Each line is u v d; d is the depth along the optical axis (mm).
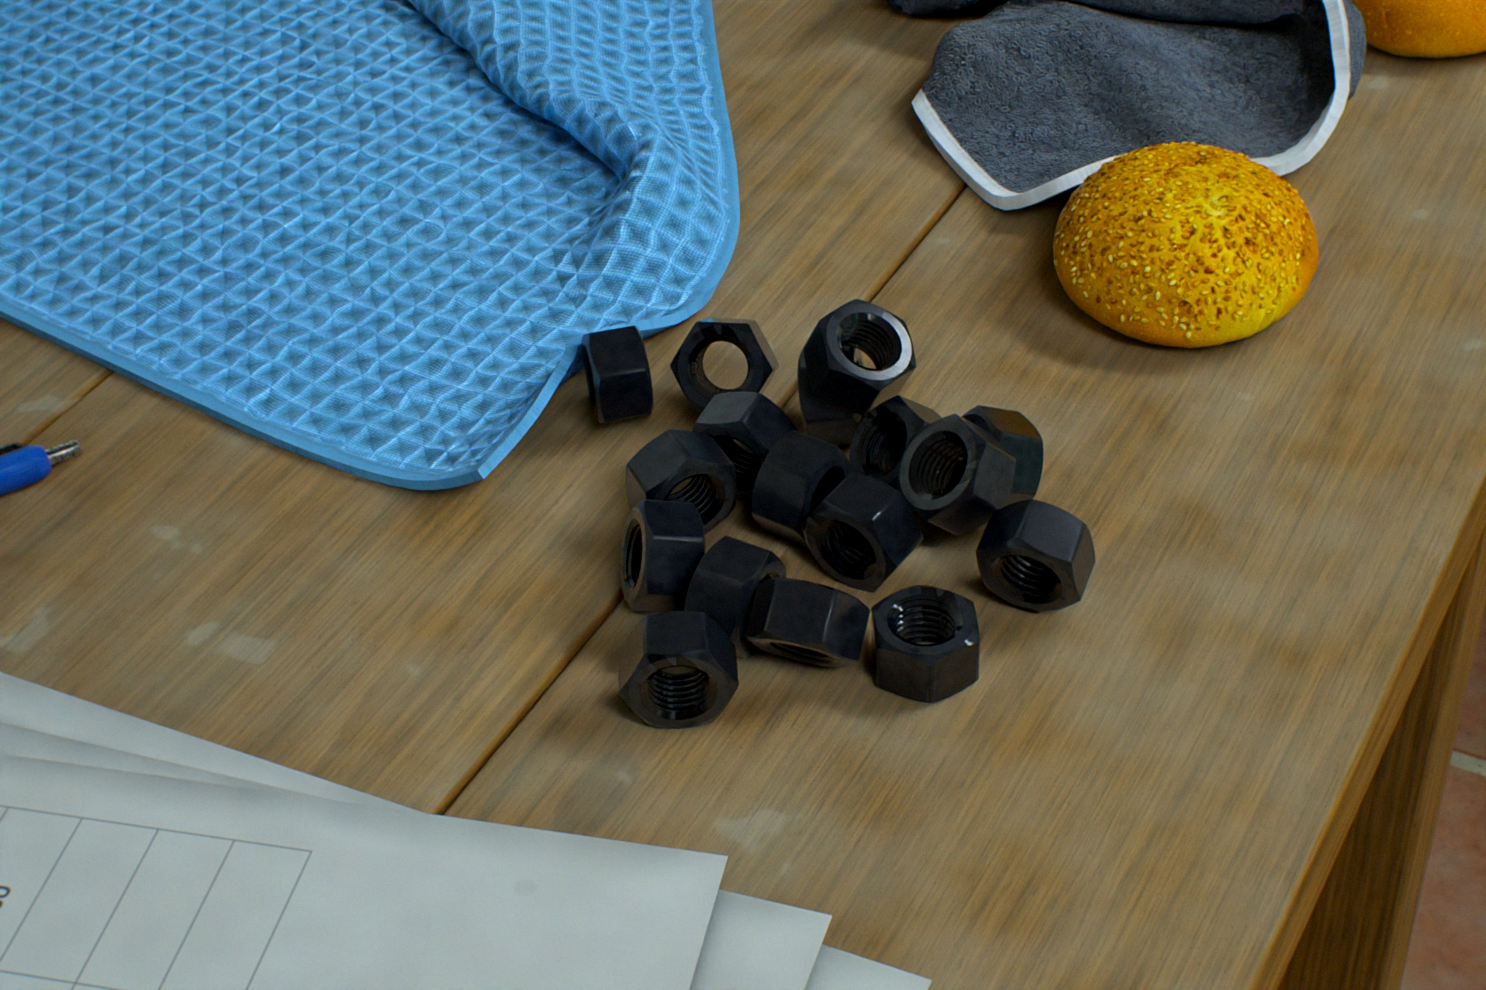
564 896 489
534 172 712
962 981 474
